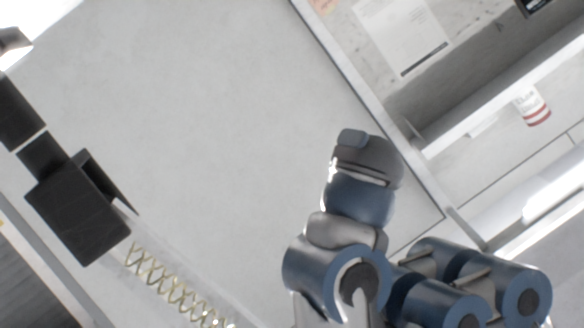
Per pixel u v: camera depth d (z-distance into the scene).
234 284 2.899
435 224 2.897
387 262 0.261
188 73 2.746
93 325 6.470
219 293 0.450
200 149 2.798
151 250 0.442
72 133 2.765
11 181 2.786
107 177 0.453
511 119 2.786
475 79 2.753
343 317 0.255
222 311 0.451
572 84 2.820
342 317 0.255
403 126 2.772
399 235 2.895
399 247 2.903
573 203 2.375
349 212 0.257
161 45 2.723
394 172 0.260
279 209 2.854
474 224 5.755
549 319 0.286
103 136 2.772
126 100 2.753
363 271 0.255
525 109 2.648
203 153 2.801
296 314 0.265
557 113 2.838
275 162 2.820
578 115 2.843
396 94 2.749
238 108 2.777
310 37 2.743
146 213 2.832
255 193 2.838
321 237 0.259
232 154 2.807
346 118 2.803
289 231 2.871
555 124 2.845
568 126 2.849
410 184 2.860
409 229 2.892
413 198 2.871
